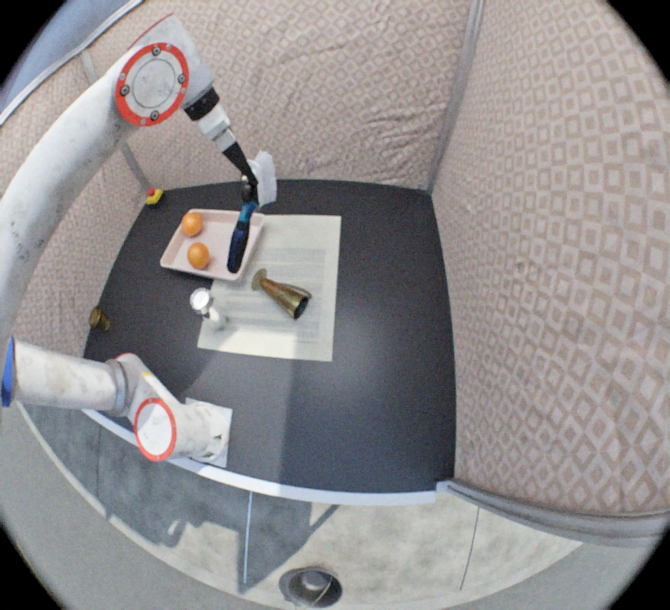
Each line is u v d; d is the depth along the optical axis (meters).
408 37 0.408
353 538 1.093
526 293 0.344
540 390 0.280
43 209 0.079
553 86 0.178
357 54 0.479
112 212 0.715
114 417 0.532
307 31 0.419
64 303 0.510
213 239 0.798
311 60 0.503
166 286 0.724
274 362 0.629
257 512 1.151
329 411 0.580
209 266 0.751
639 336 0.108
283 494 0.494
